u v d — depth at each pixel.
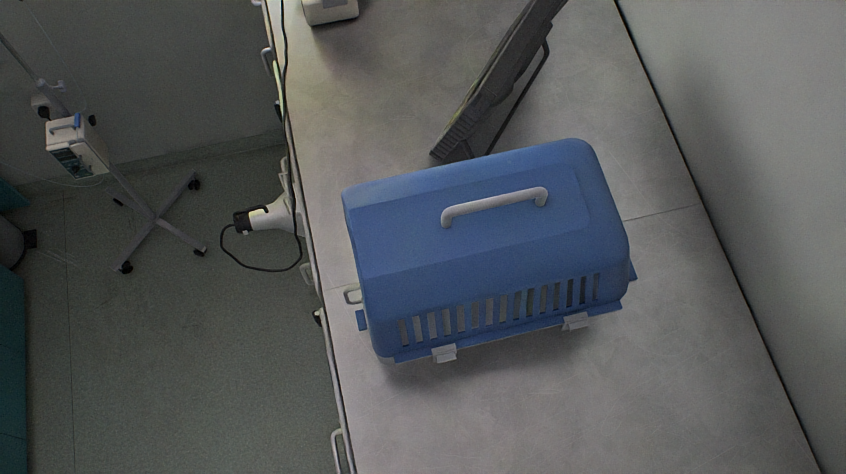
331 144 1.468
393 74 1.536
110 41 2.454
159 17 2.409
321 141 1.471
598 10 1.601
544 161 1.110
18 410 2.637
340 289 1.342
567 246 1.056
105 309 2.956
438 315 1.071
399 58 1.552
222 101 2.899
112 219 3.119
